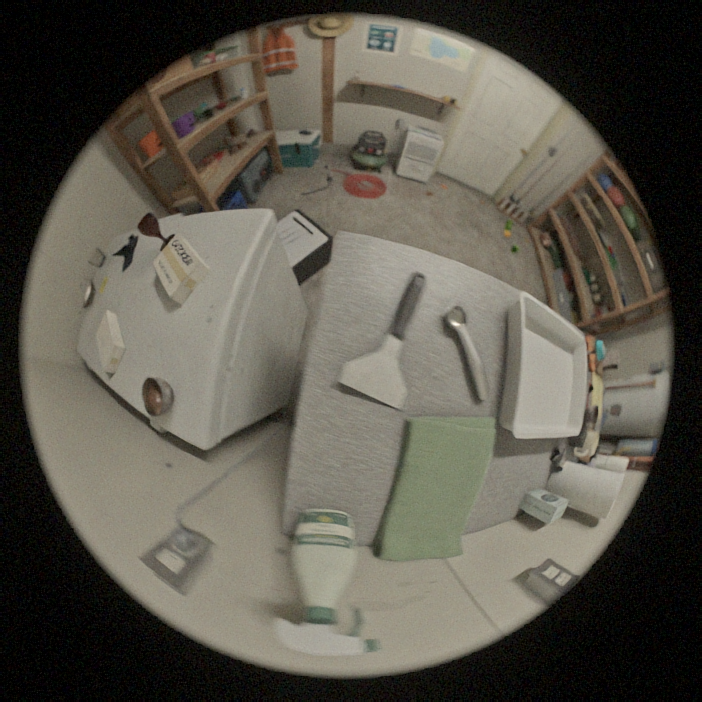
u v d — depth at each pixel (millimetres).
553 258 1394
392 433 295
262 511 307
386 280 338
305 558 148
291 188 1460
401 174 1522
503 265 1453
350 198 1459
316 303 1274
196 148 695
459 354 323
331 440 289
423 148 1135
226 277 388
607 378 681
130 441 279
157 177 546
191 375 347
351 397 302
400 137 1251
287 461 601
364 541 255
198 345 359
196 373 349
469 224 1508
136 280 375
